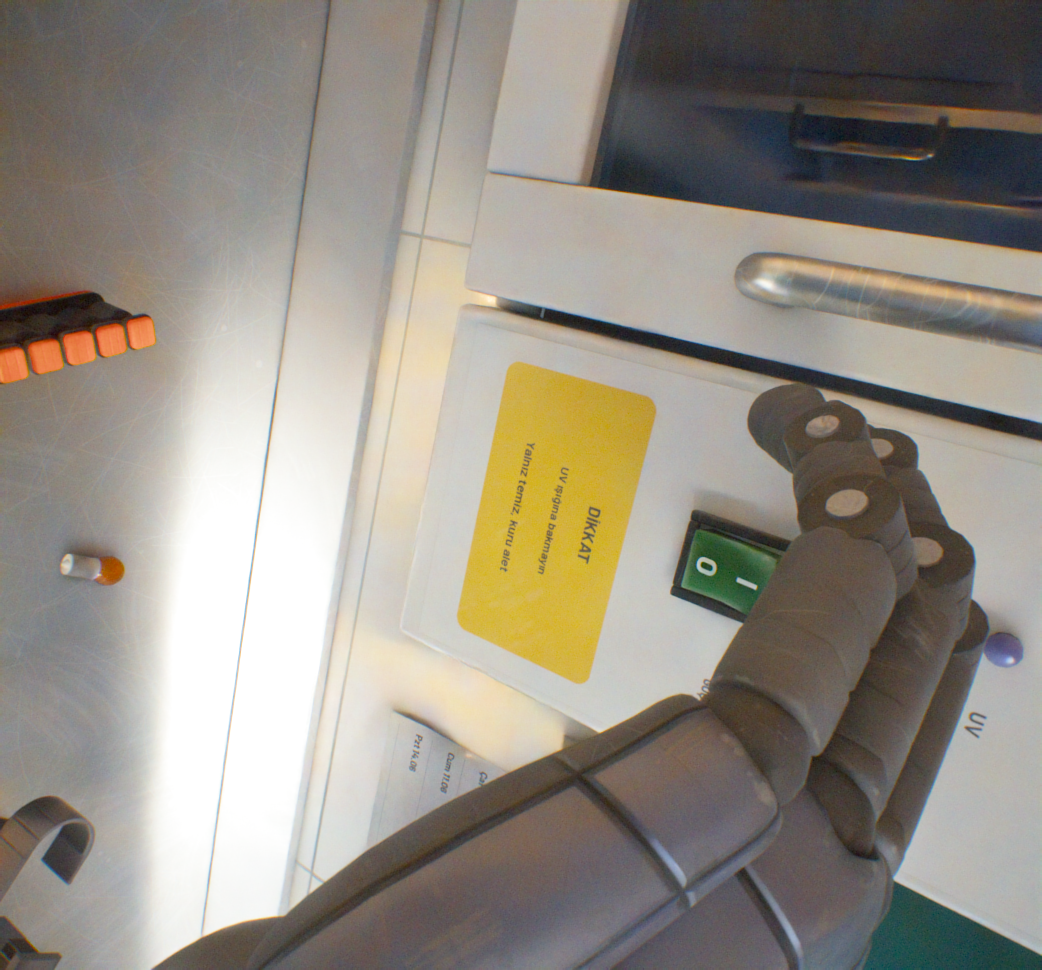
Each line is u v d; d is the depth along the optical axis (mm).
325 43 676
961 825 201
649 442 234
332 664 765
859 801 107
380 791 742
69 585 635
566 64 234
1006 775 195
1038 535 187
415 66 632
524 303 274
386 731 738
